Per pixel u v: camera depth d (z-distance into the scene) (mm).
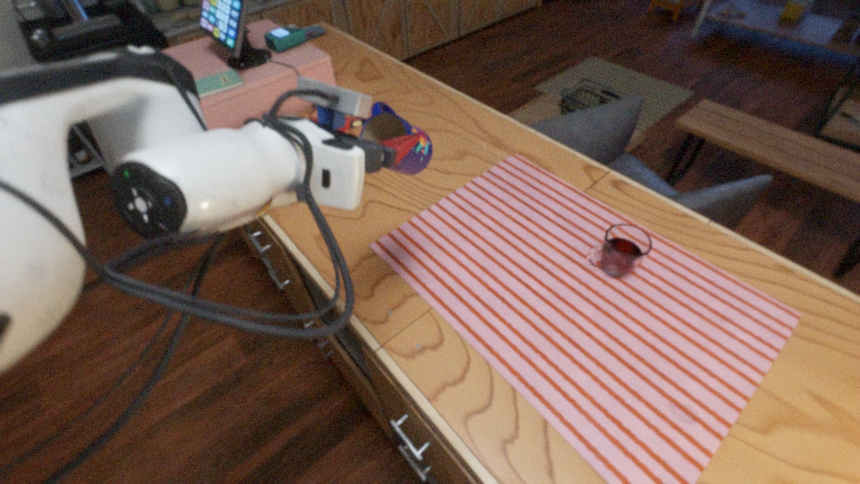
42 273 202
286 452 1580
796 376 720
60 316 222
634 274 882
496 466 644
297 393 1736
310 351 1865
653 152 2750
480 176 1127
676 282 863
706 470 629
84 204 2635
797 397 696
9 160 209
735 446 649
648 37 3974
